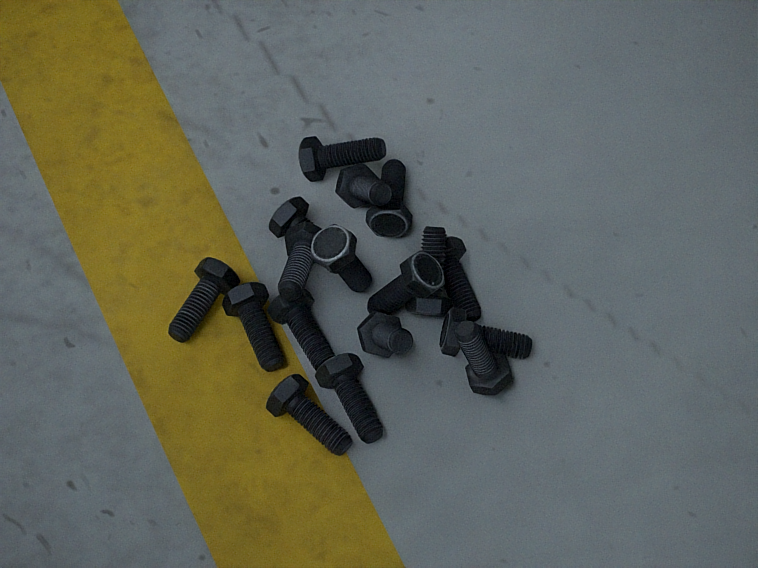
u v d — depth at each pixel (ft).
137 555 1.769
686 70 2.117
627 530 1.798
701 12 2.166
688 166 2.041
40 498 1.799
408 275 1.853
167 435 1.839
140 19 2.135
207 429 1.844
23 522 1.784
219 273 1.893
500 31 2.139
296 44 2.120
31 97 2.066
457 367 1.893
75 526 1.784
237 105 2.069
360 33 2.132
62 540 1.775
